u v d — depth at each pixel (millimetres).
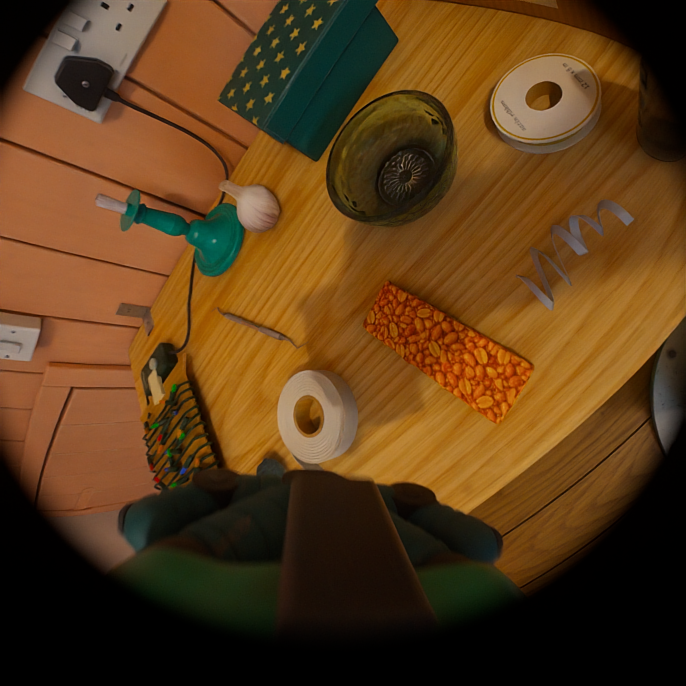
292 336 327
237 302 393
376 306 258
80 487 745
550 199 210
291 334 328
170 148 405
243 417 345
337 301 302
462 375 209
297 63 281
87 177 369
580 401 177
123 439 714
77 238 406
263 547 72
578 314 188
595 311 182
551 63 209
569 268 196
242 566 53
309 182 360
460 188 252
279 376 326
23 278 394
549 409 186
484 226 235
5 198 326
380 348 265
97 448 683
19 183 327
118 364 584
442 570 55
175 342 464
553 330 194
